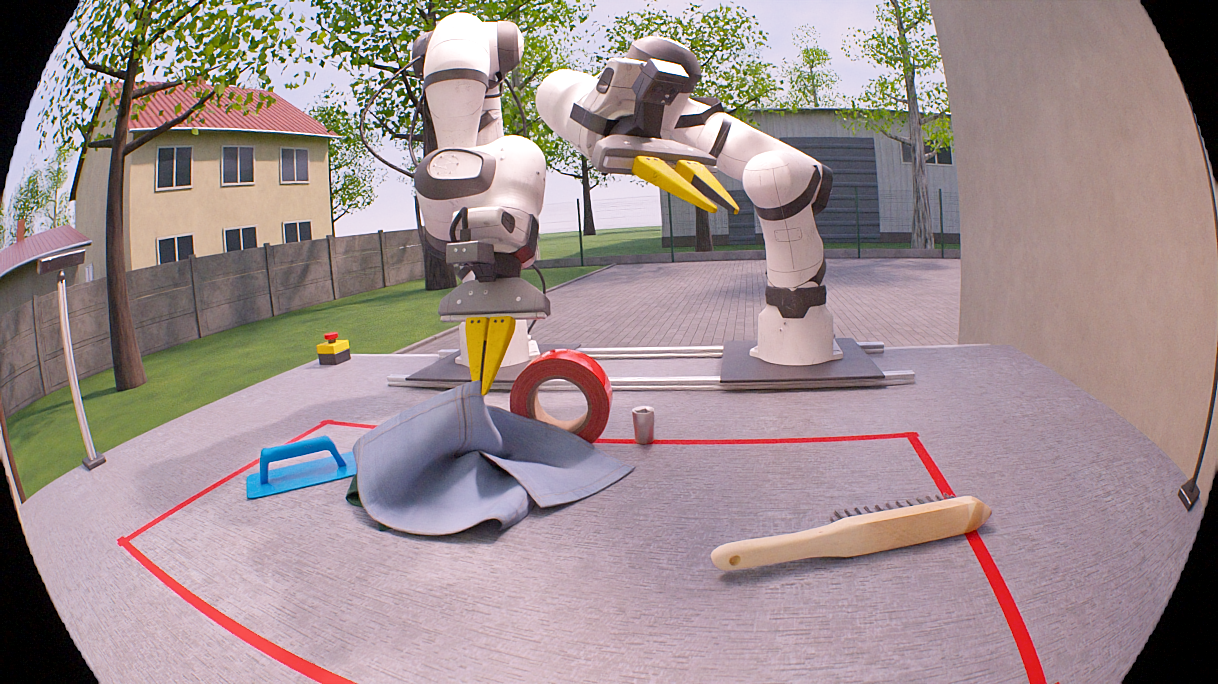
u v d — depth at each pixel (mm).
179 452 704
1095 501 371
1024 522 396
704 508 555
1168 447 691
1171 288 728
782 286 958
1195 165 414
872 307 6234
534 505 587
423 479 615
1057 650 211
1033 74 1430
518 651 352
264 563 437
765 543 426
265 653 304
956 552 391
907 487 528
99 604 247
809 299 941
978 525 408
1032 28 1296
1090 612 224
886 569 397
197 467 653
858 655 303
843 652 311
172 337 7156
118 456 644
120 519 442
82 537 351
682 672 321
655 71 488
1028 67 1455
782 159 856
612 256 14529
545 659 343
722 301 7390
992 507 443
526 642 363
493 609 404
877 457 615
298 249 10568
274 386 1131
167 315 7041
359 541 503
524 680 320
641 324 6177
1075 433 538
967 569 361
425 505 576
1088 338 1308
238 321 8852
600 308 7494
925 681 254
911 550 414
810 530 437
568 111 590
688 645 350
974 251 2462
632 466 662
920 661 276
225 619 332
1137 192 875
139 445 712
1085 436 519
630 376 1071
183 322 7432
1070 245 1414
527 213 678
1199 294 537
